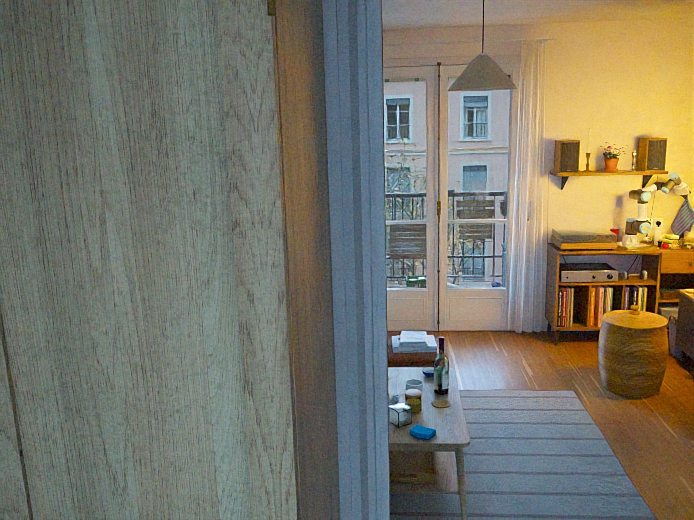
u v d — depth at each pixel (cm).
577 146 504.1
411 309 566.9
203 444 83.9
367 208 124.1
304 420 90.3
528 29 509.8
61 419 84.7
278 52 73.7
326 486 115.4
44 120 76.0
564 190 535.3
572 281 512.3
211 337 80.5
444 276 557.9
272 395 80.8
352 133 122.6
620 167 527.9
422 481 304.1
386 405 134.0
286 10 79.3
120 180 76.9
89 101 75.1
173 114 74.7
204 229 77.5
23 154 77.1
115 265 79.4
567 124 523.5
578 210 538.1
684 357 480.6
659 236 515.0
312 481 97.6
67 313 81.3
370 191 125.2
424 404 327.6
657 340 417.7
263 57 71.8
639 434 378.7
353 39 118.2
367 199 123.8
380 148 122.4
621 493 320.3
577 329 519.3
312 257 100.4
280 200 75.2
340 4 117.9
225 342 80.5
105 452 85.3
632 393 426.9
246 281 77.7
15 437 84.9
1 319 81.9
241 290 78.0
